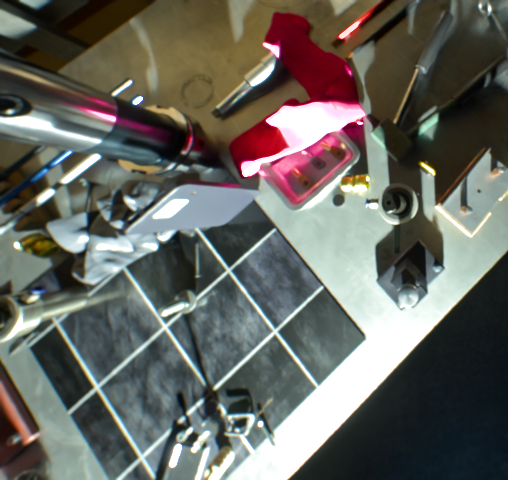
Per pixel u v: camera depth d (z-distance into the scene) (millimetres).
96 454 356
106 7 775
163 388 369
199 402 366
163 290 392
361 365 375
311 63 446
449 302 389
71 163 428
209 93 448
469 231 378
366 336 382
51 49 536
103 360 376
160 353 377
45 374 373
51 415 365
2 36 533
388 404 1152
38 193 419
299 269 396
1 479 353
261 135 407
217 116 432
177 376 372
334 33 467
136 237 359
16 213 385
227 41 465
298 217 411
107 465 353
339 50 461
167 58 460
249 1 479
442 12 449
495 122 437
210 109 443
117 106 285
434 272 383
